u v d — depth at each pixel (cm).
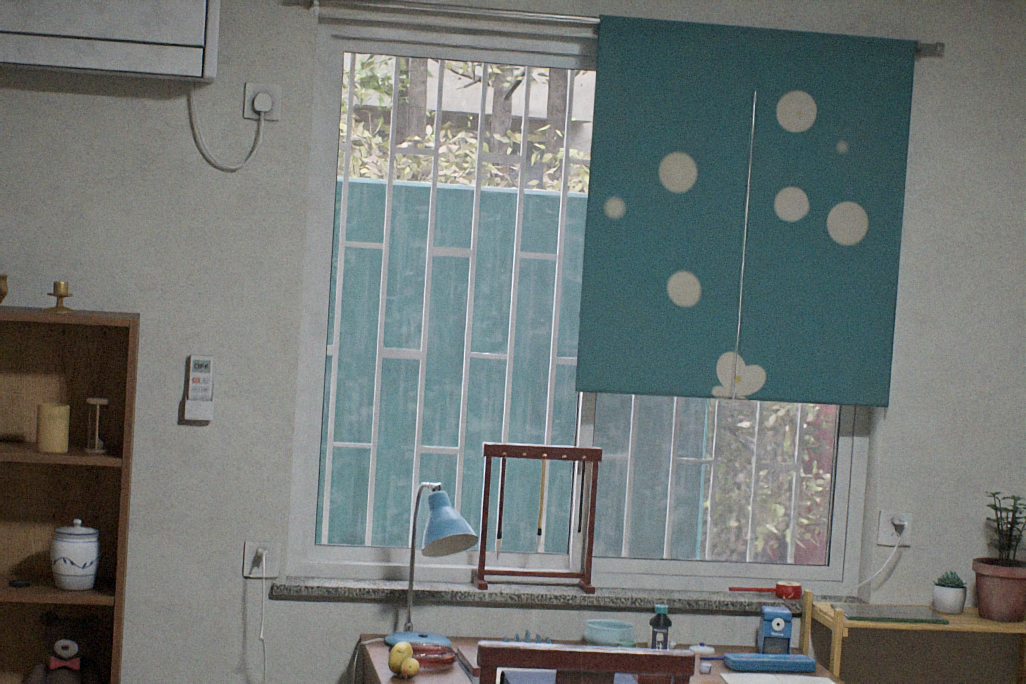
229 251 498.2
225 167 494.1
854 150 514.4
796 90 511.0
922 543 530.6
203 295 497.9
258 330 500.6
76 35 469.3
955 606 517.9
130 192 493.6
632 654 423.6
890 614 507.3
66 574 476.1
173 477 499.8
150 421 498.0
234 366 500.3
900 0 519.8
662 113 506.1
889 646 531.1
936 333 527.3
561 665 422.5
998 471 532.4
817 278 515.2
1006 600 511.3
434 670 471.5
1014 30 525.0
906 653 532.0
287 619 506.5
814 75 511.5
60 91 489.5
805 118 511.8
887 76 514.4
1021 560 522.8
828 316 516.3
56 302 476.5
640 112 505.2
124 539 471.8
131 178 493.4
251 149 497.3
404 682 457.4
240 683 505.8
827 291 515.8
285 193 499.3
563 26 507.0
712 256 510.6
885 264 517.7
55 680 485.5
